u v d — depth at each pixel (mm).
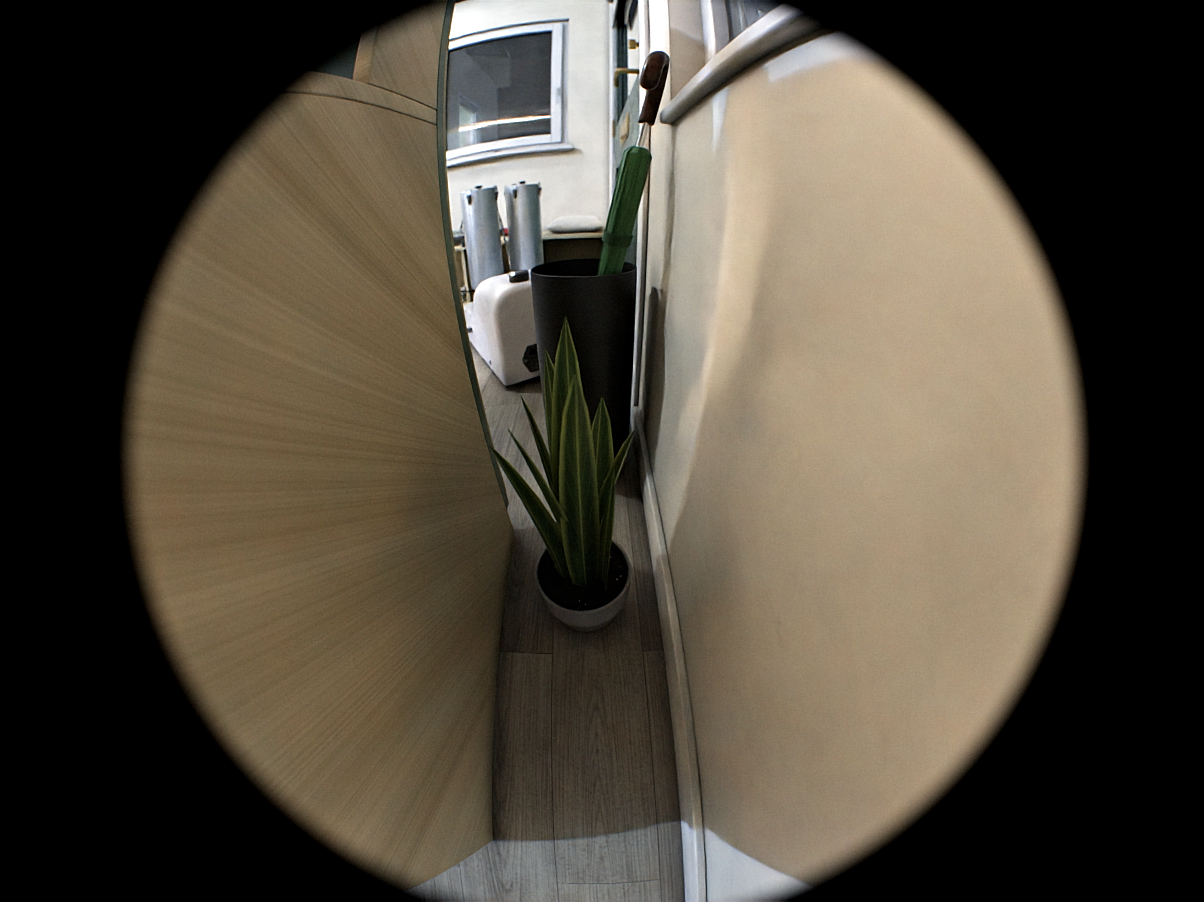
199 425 66
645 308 715
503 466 321
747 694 218
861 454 126
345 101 80
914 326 84
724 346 292
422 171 229
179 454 53
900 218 72
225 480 84
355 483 202
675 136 322
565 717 421
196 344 58
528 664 490
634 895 148
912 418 92
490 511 546
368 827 74
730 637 273
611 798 311
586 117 1288
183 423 56
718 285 288
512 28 714
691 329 391
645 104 296
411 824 118
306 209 106
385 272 219
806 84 75
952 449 72
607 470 410
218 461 80
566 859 214
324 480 167
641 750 377
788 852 72
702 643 353
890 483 106
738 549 273
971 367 59
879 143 60
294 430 139
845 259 116
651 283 623
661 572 550
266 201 71
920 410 88
